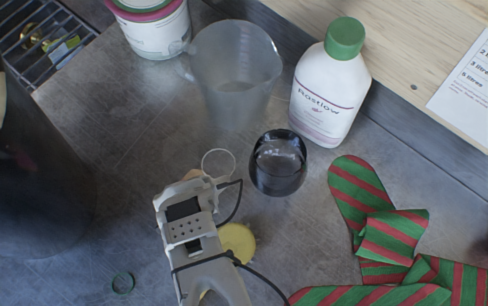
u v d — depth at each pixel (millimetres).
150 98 711
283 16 631
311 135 658
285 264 617
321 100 556
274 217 640
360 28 469
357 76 512
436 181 655
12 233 473
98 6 1171
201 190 485
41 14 1352
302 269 614
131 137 688
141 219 643
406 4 460
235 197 652
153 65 733
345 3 522
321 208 644
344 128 606
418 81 538
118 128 694
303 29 621
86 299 605
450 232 628
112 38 752
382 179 657
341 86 518
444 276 605
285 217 640
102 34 756
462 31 437
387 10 485
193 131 690
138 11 625
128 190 658
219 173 665
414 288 590
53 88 721
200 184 525
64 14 1266
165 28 661
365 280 605
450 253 618
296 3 587
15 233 478
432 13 446
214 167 669
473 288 599
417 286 590
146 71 729
